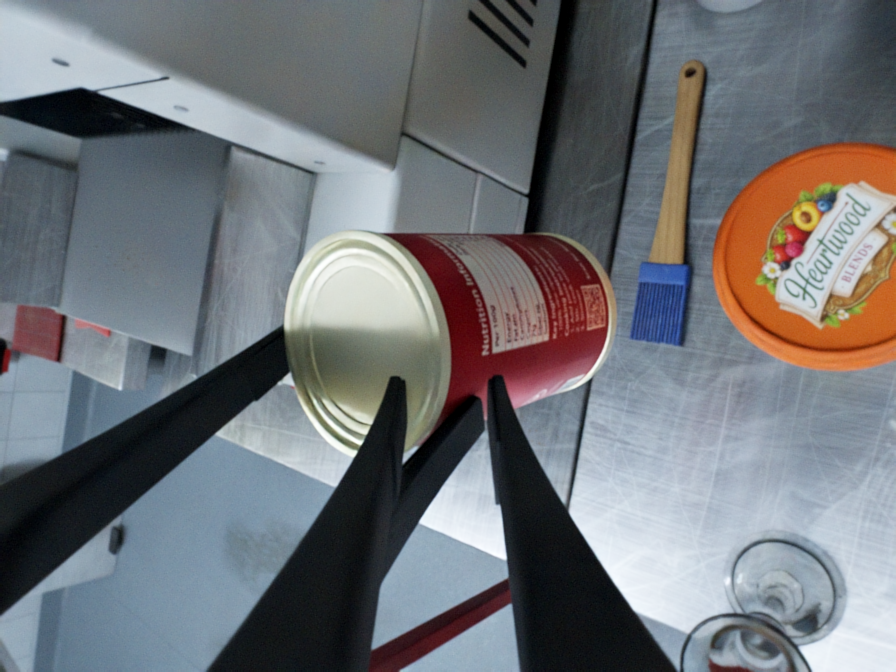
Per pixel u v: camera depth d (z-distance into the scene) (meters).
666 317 0.439
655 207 0.456
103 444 0.184
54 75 0.299
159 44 0.269
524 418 0.561
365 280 0.189
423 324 0.173
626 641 0.083
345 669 0.082
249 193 0.410
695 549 0.422
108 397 2.675
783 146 0.409
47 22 0.235
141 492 0.193
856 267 0.286
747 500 0.406
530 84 0.528
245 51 0.304
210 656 2.140
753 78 0.423
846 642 0.368
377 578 0.112
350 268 0.193
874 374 0.370
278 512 1.989
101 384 2.719
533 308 0.207
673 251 0.436
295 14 0.324
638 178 0.465
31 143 0.640
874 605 0.361
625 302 0.464
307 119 0.341
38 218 0.648
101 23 0.248
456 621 0.992
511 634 1.482
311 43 0.335
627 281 0.464
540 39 0.530
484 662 1.519
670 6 0.460
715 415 0.421
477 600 1.074
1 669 0.145
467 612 1.022
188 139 0.552
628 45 0.529
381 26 0.376
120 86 0.299
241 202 0.406
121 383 0.881
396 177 0.412
